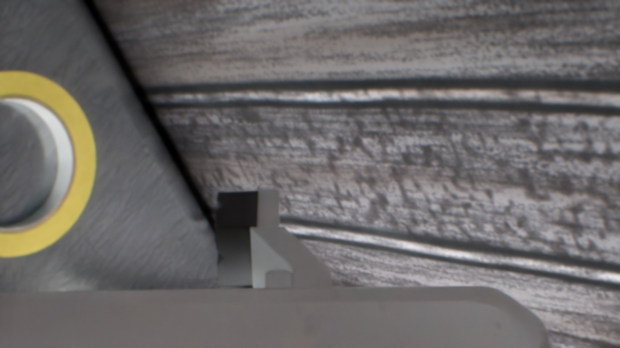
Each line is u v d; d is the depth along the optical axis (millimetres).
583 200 427
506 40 390
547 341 180
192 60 547
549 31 372
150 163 604
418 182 495
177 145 630
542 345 178
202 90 564
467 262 517
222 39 514
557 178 428
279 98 521
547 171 429
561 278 476
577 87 383
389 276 576
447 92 435
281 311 180
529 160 432
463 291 187
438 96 440
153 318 176
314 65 481
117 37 580
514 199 457
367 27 437
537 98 402
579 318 490
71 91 552
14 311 176
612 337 483
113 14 563
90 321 175
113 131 579
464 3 389
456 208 490
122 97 579
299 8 457
